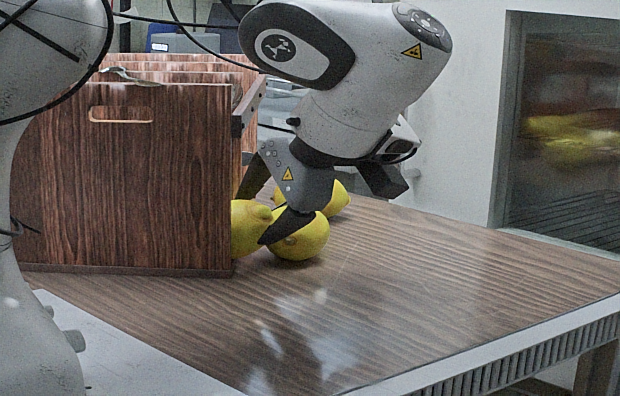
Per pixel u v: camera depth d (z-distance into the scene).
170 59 1.286
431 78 0.876
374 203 1.384
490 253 1.156
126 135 0.988
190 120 0.982
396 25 0.836
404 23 0.838
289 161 0.983
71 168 1.002
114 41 3.110
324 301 0.981
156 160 0.997
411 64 0.851
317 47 0.847
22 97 0.636
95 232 1.026
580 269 1.099
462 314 0.951
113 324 0.900
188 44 2.159
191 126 0.984
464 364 0.835
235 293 0.997
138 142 0.991
